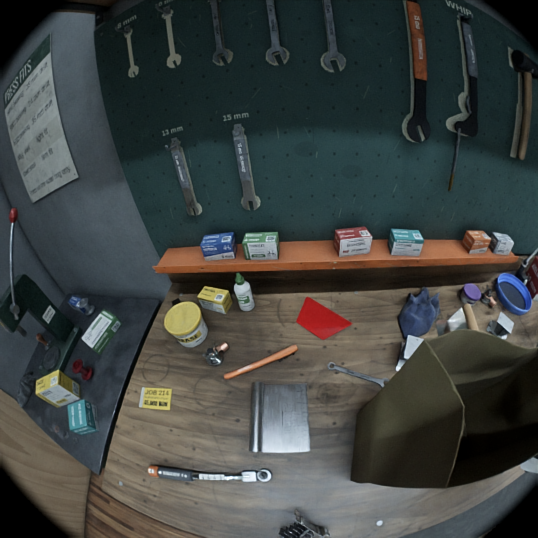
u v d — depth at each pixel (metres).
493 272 0.591
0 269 0.496
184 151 0.442
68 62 0.235
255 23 0.251
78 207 0.566
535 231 0.443
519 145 0.276
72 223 0.612
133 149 0.431
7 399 0.366
